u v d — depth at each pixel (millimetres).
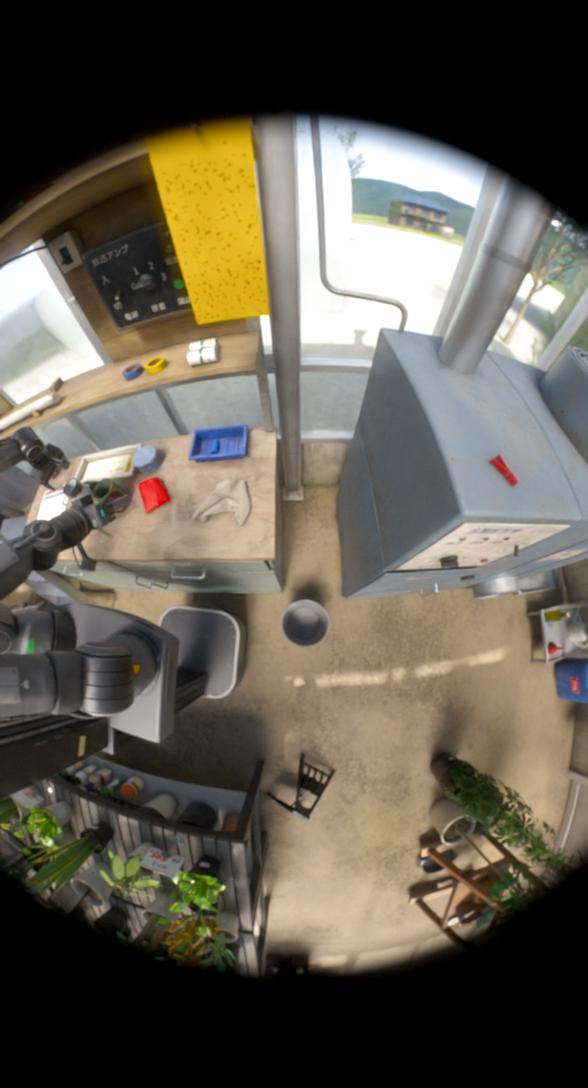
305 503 1694
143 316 349
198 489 782
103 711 274
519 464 347
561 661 1142
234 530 728
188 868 449
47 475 496
